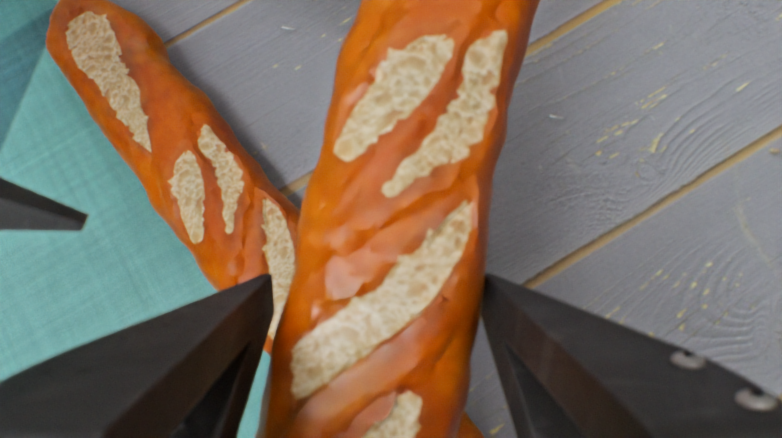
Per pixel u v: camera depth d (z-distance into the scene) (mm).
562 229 240
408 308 125
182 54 262
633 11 256
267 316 141
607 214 240
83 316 245
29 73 267
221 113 256
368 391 122
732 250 235
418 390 125
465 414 215
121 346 96
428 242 127
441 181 126
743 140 243
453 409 128
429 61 130
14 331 245
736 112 246
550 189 243
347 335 126
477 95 130
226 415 116
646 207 240
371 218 125
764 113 245
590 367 90
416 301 125
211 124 231
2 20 272
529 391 120
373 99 130
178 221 224
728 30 252
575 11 257
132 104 232
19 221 106
